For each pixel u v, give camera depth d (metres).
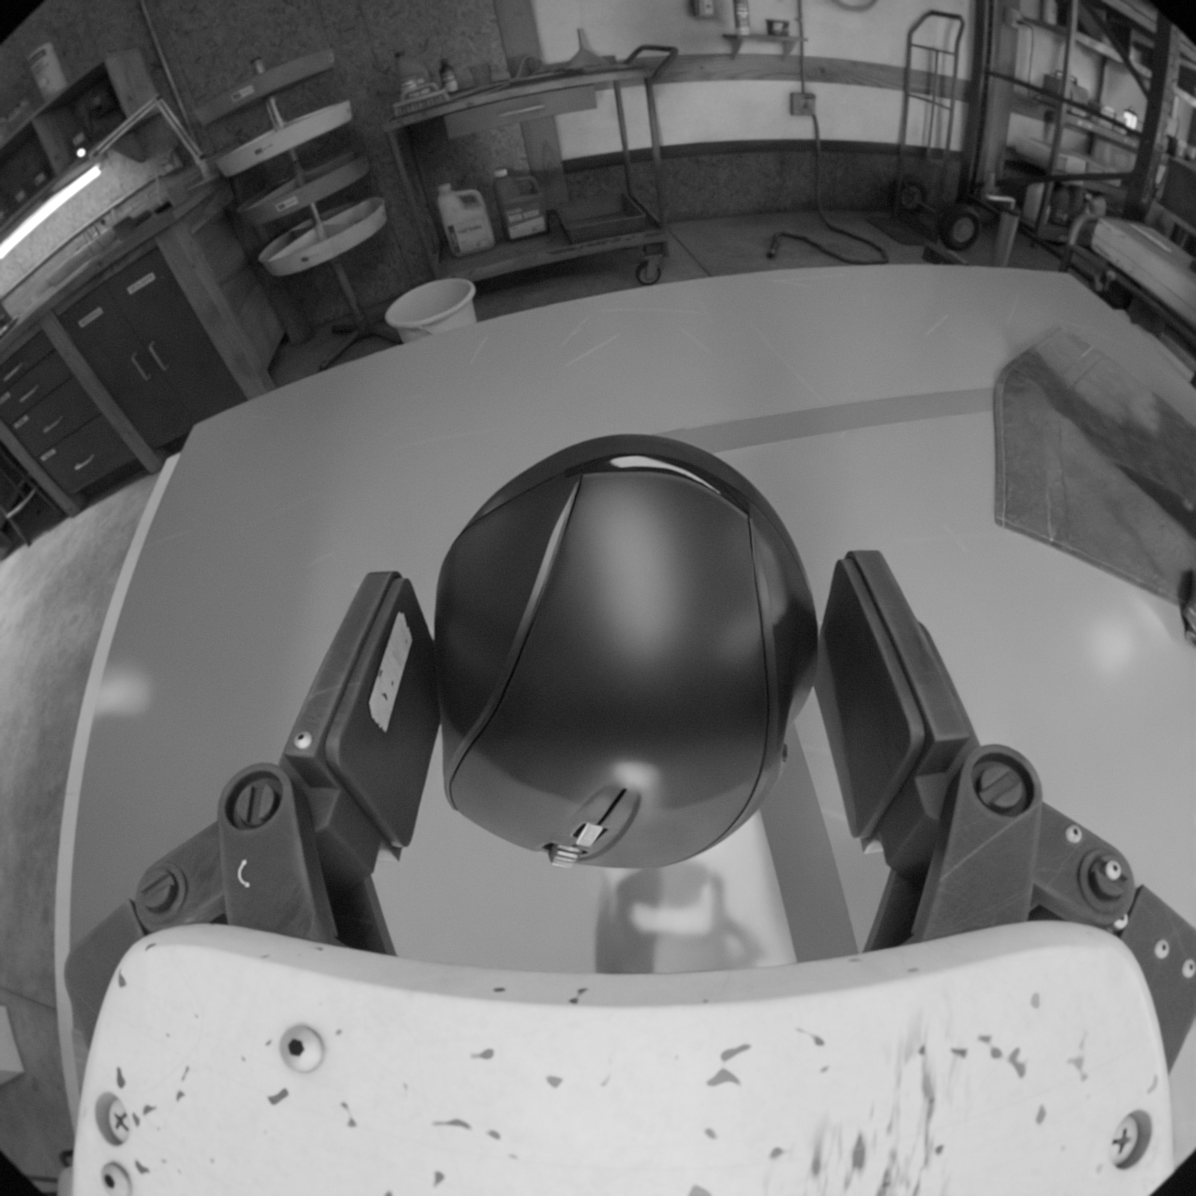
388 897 0.279
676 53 1.225
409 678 0.093
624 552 0.076
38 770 1.169
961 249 2.025
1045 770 0.259
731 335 0.517
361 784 0.073
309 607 0.401
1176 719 0.248
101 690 0.389
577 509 0.080
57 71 0.719
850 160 2.114
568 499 0.081
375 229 1.650
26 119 0.759
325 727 0.068
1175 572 0.297
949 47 1.497
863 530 0.370
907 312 0.520
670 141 2.009
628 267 2.104
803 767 0.291
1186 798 0.219
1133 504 0.329
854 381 0.460
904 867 0.067
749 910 0.255
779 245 2.116
